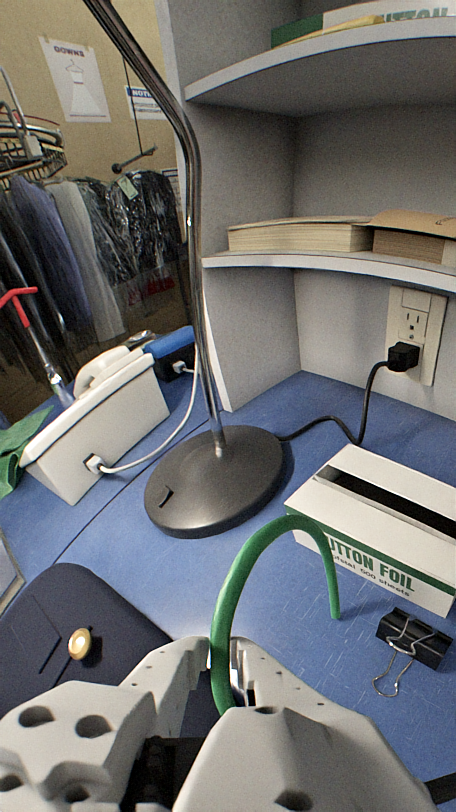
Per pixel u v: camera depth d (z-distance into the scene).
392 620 0.232
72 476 0.220
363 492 0.270
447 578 0.223
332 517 0.232
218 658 0.091
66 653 0.138
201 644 0.088
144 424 0.297
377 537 0.230
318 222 0.182
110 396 0.231
